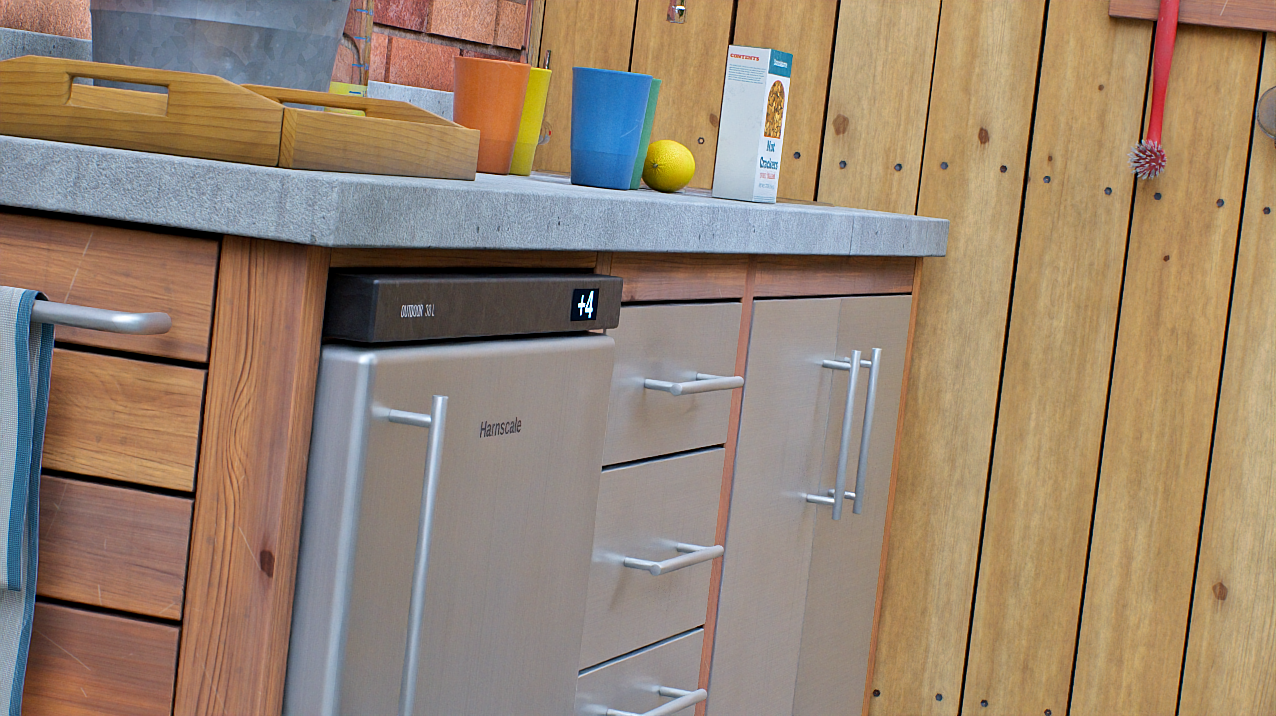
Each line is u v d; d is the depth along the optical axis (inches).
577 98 116.90
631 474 110.36
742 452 123.71
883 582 150.93
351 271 85.74
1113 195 148.52
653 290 110.21
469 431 90.83
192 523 83.33
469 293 89.56
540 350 95.82
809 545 135.90
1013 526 150.76
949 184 151.37
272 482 82.22
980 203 150.86
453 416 89.44
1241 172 146.39
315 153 84.74
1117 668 149.21
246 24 102.70
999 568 151.08
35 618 84.94
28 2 109.67
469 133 97.79
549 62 146.45
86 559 84.31
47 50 109.39
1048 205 149.66
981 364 151.11
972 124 150.87
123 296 83.64
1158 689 148.55
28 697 85.10
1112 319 148.73
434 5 145.06
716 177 126.46
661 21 156.38
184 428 83.11
